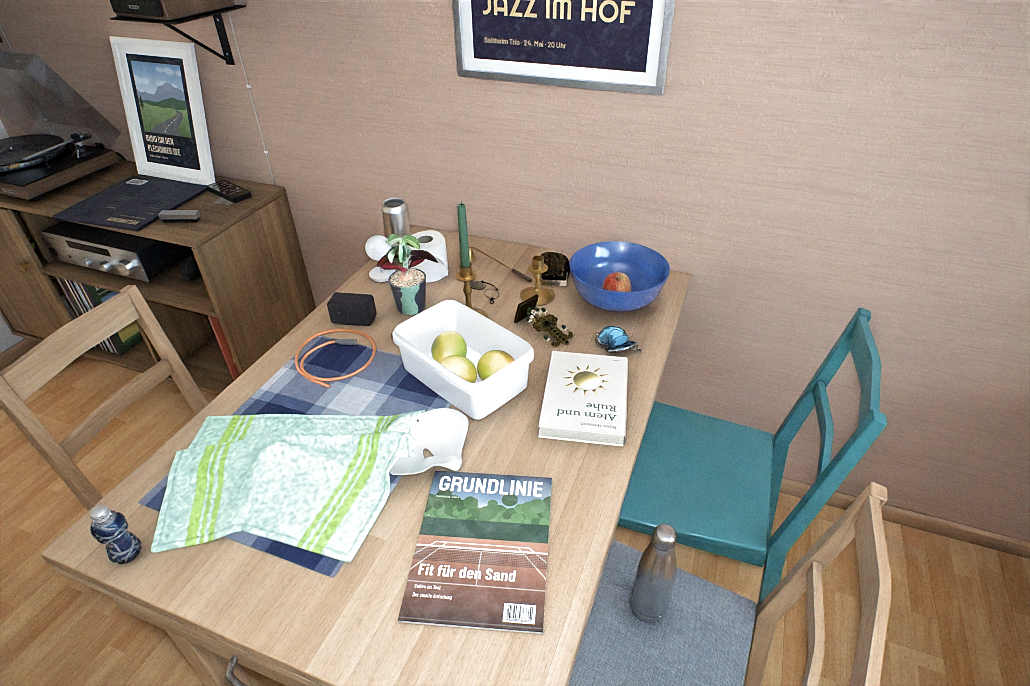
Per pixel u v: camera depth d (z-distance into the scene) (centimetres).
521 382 124.5
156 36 184.8
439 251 157.7
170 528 101.2
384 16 155.5
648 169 153.7
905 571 175.9
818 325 161.5
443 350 128.4
